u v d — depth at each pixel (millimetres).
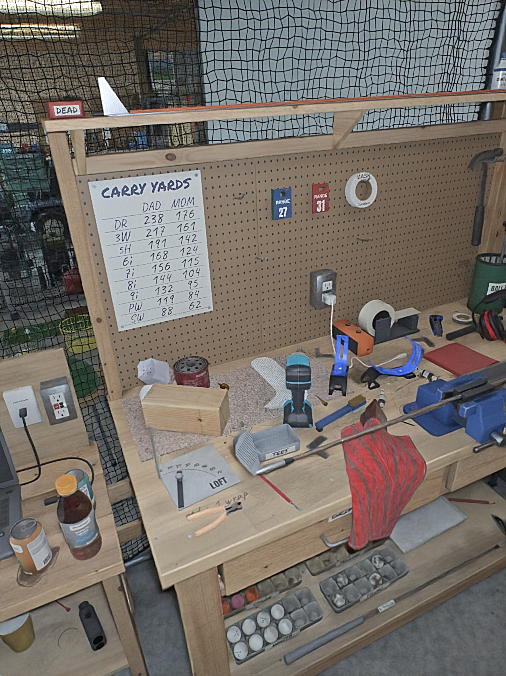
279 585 1520
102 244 1139
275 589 1497
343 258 1477
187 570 843
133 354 1307
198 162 1124
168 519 931
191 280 1282
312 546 1020
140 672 1264
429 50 1746
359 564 1551
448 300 1779
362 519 960
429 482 1116
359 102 1085
